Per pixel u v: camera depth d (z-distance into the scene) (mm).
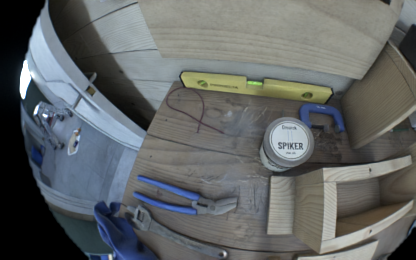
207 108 378
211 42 275
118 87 577
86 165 1003
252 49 273
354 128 286
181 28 253
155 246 170
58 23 217
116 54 378
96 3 208
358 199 196
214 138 327
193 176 274
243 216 224
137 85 525
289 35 231
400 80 149
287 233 183
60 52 156
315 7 176
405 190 113
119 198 867
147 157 296
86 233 293
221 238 196
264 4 194
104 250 276
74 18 229
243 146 313
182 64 383
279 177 251
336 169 151
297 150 206
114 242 116
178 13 225
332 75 315
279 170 251
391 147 265
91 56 405
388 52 176
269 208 217
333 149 292
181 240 182
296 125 232
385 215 97
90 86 281
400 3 96
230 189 258
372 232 81
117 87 580
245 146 313
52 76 243
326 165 272
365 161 261
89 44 341
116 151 1153
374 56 207
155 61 387
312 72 324
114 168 1040
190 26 248
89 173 954
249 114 363
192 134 334
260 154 280
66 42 323
